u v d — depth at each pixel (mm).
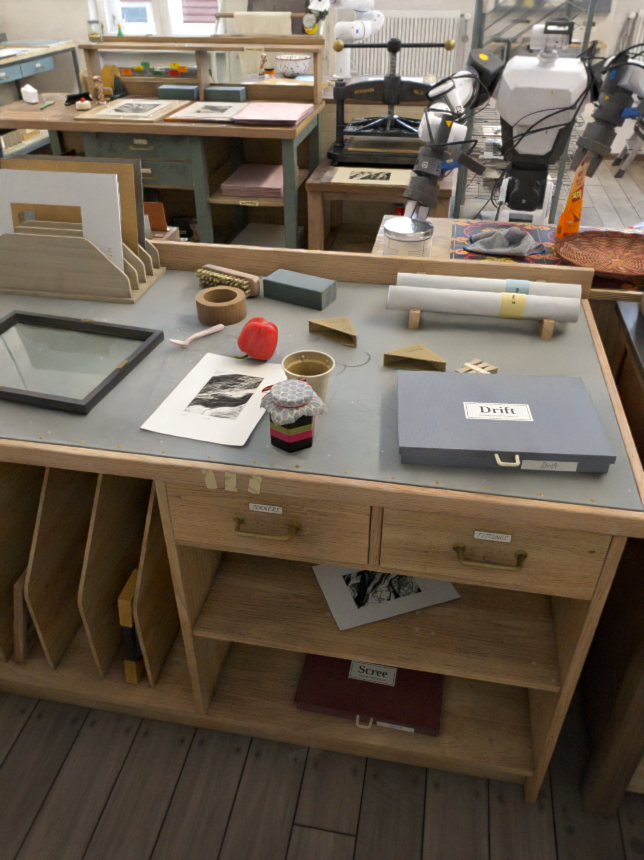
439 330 1485
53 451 1137
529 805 1533
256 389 1287
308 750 1646
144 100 3737
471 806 1532
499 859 1442
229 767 1608
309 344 1435
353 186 3272
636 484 1059
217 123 3284
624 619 1406
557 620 1399
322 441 1151
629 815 1514
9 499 1649
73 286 1616
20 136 5781
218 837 1481
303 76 4341
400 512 1118
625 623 1397
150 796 1554
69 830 1495
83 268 1583
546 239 1944
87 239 1544
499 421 1130
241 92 3728
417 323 1481
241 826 1499
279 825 1501
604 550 1083
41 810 1530
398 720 1534
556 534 1083
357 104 3818
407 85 3399
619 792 1450
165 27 6298
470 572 1164
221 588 1515
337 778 1586
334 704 1567
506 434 1100
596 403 1243
